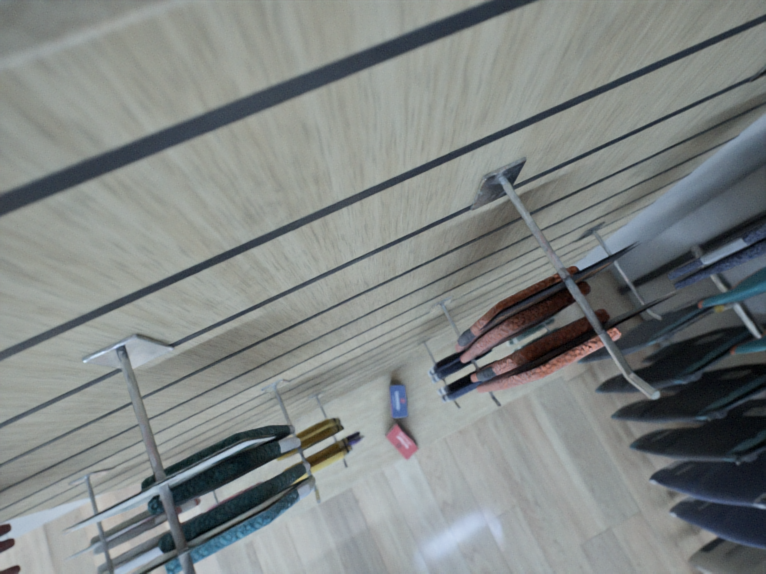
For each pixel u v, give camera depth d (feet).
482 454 5.787
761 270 2.828
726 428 3.950
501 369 1.125
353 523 5.550
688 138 1.427
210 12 0.348
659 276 5.652
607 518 5.587
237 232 0.663
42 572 5.376
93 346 0.782
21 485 1.455
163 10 0.330
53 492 1.820
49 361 0.755
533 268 2.468
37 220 0.458
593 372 6.092
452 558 5.451
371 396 4.319
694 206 4.272
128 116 0.397
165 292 0.727
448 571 5.411
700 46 0.830
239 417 2.364
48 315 0.626
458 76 0.571
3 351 0.653
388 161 0.683
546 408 5.954
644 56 0.765
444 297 1.985
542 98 0.731
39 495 1.740
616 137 1.088
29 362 0.725
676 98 1.035
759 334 3.337
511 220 1.332
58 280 0.565
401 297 1.571
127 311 0.725
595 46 0.661
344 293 1.208
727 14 0.767
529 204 1.266
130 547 5.458
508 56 0.583
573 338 0.982
